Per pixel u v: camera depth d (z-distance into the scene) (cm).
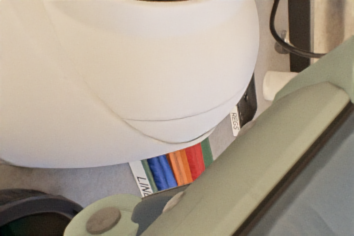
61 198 20.3
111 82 14.2
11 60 14.1
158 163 30.2
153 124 15.3
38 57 13.9
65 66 14.1
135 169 29.3
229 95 16.0
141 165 28.7
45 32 14.2
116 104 14.7
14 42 13.9
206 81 14.8
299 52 51.1
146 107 14.7
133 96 14.4
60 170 23.6
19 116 15.1
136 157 17.2
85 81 14.4
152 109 14.8
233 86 15.9
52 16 14.5
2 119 15.4
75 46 14.2
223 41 14.7
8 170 20.3
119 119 14.9
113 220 6.0
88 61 14.1
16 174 20.8
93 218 6.2
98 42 13.9
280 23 60.3
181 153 32.9
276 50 59.2
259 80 54.8
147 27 13.5
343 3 75.9
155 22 13.4
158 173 30.7
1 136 16.1
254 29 16.2
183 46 14.0
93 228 6.0
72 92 14.2
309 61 66.3
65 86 14.2
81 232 6.1
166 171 31.8
